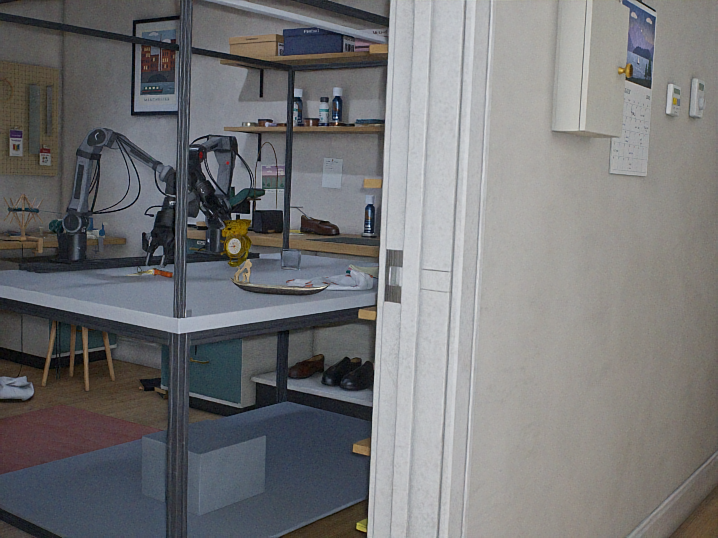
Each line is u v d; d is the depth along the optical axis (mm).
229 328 2111
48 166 5668
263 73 4743
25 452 3638
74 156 5685
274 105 4713
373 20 2426
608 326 2353
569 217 2059
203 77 4995
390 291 1688
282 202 4723
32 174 5577
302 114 4610
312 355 4646
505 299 1816
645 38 2379
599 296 2274
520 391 1922
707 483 3452
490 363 1787
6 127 5394
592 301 2236
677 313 2906
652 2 2416
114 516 2442
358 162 4429
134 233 5402
